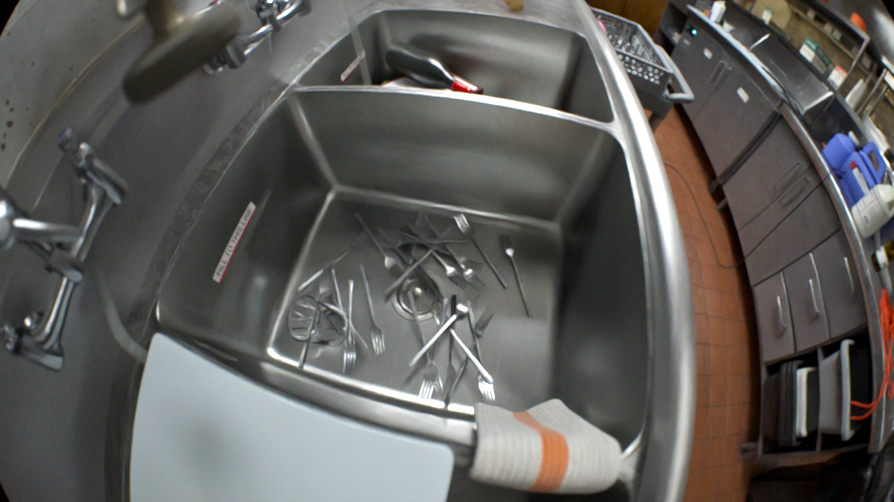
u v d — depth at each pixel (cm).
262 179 45.5
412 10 64.3
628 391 27.1
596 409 33.0
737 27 103.2
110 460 15.2
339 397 35.8
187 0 21.5
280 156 49.0
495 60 75.4
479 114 44.3
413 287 62.0
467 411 50.0
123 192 18.7
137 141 22.4
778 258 87.8
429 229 67.3
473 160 54.2
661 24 197.3
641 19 293.6
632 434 23.1
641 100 72.9
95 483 11.0
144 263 27.8
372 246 65.2
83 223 14.1
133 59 16.9
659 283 27.6
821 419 37.9
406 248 64.1
